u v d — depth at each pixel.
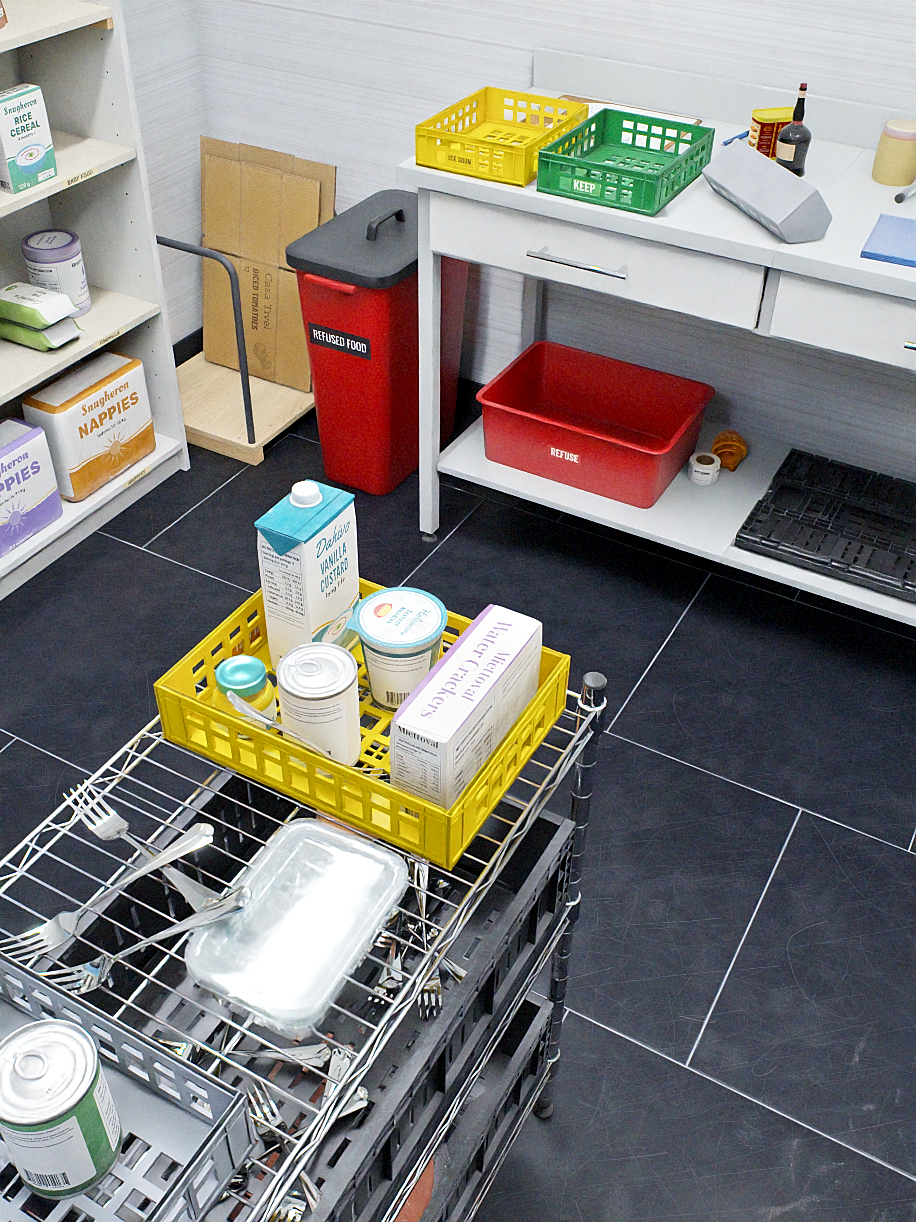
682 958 2.012
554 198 2.196
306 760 1.103
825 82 2.432
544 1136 1.773
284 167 3.075
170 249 3.285
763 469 2.763
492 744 1.136
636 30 2.559
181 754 2.346
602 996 1.954
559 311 3.039
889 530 2.565
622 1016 1.927
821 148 2.426
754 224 2.119
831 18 2.362
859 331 2.055
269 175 3.085
